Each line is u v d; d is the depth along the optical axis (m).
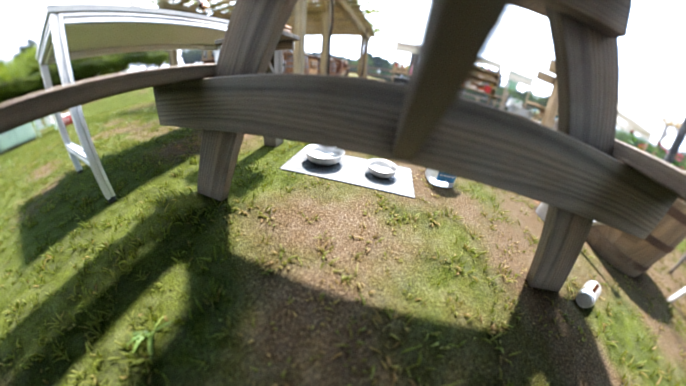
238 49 0.379
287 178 0.860
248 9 0.321
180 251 0.484
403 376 0.264
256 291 0.417
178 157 1.026
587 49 0.125
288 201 0.720
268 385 0.251
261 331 0.339
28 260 0.295
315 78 0.327
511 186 0.278
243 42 0.366
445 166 0.318
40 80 2.717
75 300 0.276
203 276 0.430
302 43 2.695
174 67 0.328
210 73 0.423
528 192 0.266
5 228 0.344
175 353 0.266
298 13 2.410
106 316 0.271
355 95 0.319
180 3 3.090
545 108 1.204
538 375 0.191
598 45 0.109
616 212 0.171
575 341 0.212
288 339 0.330
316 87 0.336
